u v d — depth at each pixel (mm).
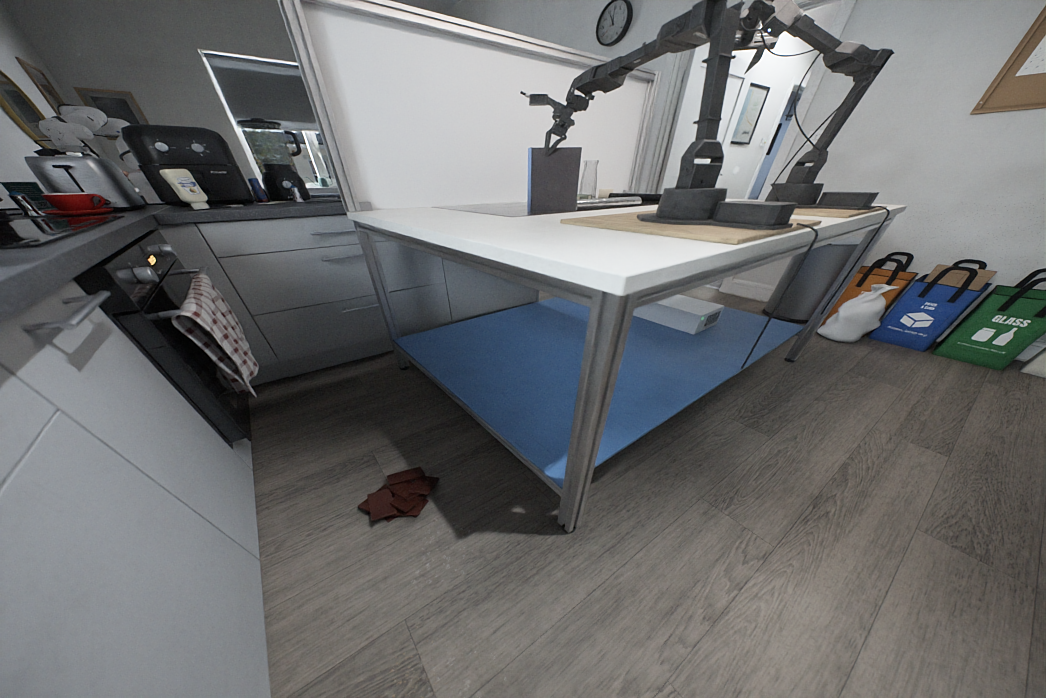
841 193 953
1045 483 985
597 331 472
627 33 2436
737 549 820
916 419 1246
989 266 1603
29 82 2340
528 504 938
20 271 370
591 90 862
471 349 1378
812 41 844
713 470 1040
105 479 403
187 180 1059
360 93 1019
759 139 3479
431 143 1204
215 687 411
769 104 3261
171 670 363
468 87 1180
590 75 819
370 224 1009
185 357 696
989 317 1507
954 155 1557
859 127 1750
